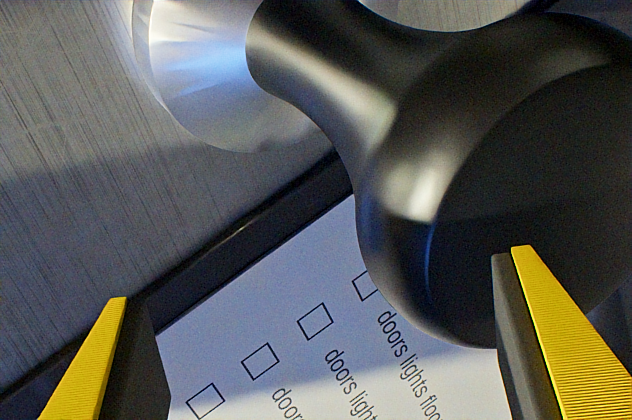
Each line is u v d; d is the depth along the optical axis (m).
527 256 0.102
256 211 0.221
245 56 0.182
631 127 0.128
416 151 0.124
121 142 0.201
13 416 0.221
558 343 0.089
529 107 0.120
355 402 0.261
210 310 0.226
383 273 0.134
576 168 0.127
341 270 0.236
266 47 0.175
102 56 0.190
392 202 0.127
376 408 0.266
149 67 0.186
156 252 0.218
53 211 0.203
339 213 0.226
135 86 0.196
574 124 0.124
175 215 0.215
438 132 0.123
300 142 0.218
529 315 0.095
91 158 0.200
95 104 0.194
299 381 0.249
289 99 0.176
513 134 0.121
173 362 0.230
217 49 0.182
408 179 0.125
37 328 0.216
